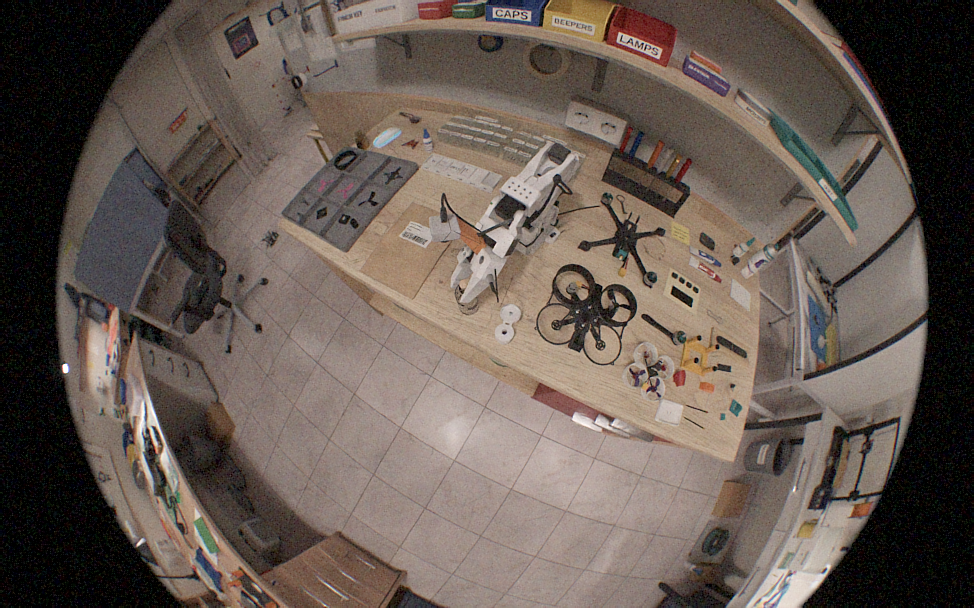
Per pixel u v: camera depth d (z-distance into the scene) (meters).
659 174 0.553
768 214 0.449
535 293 0.525
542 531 0.981
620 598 0.733
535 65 0.488
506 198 0.364
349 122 1.009
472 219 0.594
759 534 0.589
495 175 0.643
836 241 0.567
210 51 0.858
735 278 0.542
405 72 0.668
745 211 0.502
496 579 0.861
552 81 0.534
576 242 0.571
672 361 0.436
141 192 0.538
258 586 0.244
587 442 1.158
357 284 1.089
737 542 0.710
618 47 0.274
